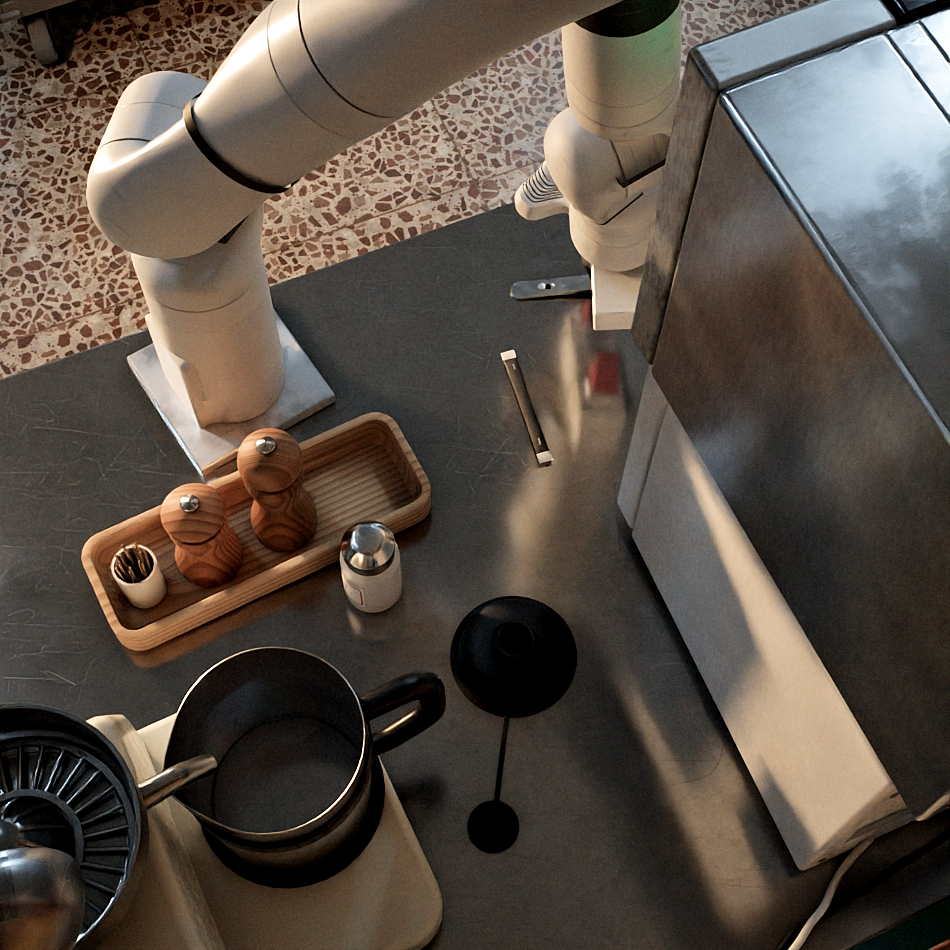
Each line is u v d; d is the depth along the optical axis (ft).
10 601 3.788
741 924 3.533
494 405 4.108
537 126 7.877
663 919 3.529
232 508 3.911
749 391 2.657
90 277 7.326
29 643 3.742
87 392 4.059
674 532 3.523
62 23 8.012
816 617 2.780
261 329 3.710
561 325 4.232
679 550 3.536
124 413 4.037
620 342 4.217
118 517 3.904
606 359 4.191
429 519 3.948
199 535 3.546
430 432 4.061
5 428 3.999
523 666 3.684
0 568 3.825
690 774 3.685
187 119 2.840
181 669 3.733
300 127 2.706
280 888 3.328
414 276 4.278
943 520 2.177
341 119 2.662
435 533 3.931
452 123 7.856
